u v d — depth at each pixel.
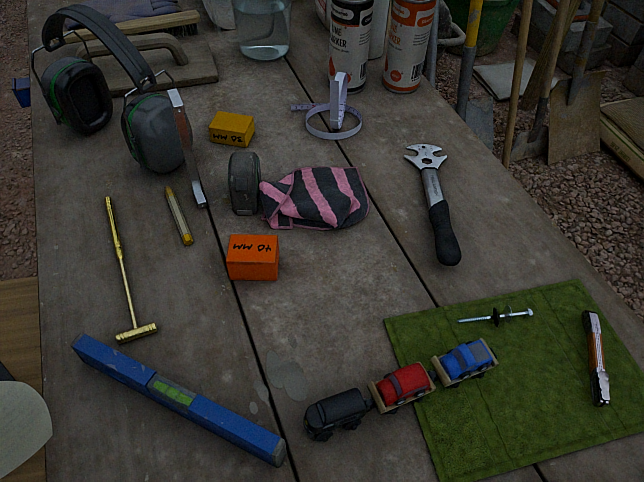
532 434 0.508
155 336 0.569
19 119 2.027
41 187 0.711
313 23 1.025
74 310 0.587
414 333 0.577
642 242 1.714
